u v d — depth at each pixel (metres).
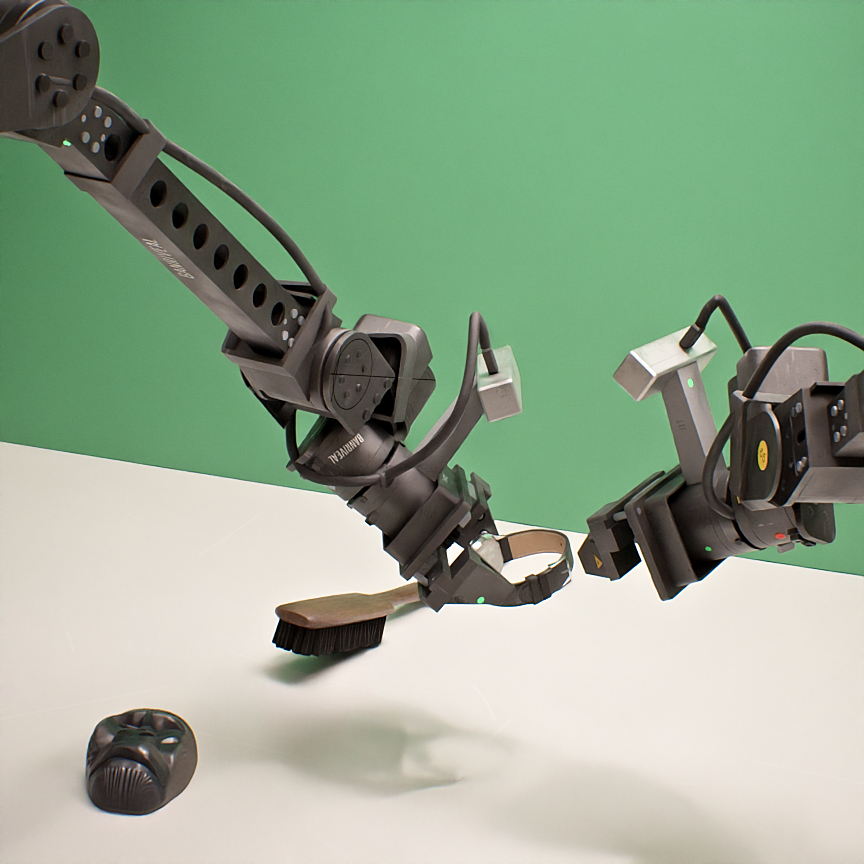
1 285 2.056
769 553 1.940
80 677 1.600
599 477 1.960
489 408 1.402
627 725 1.592
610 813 1.455
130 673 1.614
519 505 1.988
